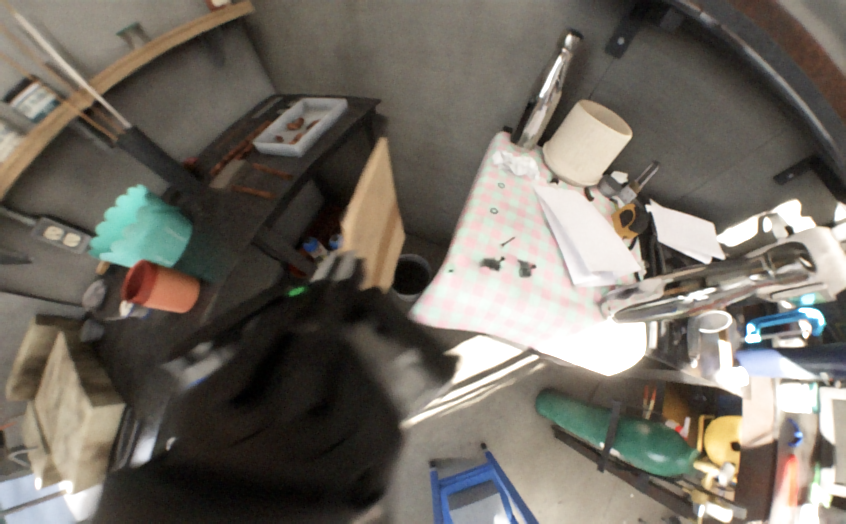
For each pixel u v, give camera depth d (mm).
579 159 324
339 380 56
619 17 163
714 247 300
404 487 844
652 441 360
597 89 290
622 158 390
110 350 215
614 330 280
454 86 421
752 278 90
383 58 394
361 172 908
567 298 295
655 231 350
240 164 355
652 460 334
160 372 220
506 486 577
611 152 283
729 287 109
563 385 1052
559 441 935
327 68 446
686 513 237
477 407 1011
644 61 199
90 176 187
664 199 405
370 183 154
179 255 295
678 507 265
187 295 248
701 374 251
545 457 905
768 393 197
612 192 361
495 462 745
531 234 335
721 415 572
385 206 217
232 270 299
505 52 306
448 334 1144
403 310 83
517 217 346
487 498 603
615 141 261
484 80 381
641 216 290
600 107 289
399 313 81
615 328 281
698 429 581
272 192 354
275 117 464
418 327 76
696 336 257
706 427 583
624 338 274
